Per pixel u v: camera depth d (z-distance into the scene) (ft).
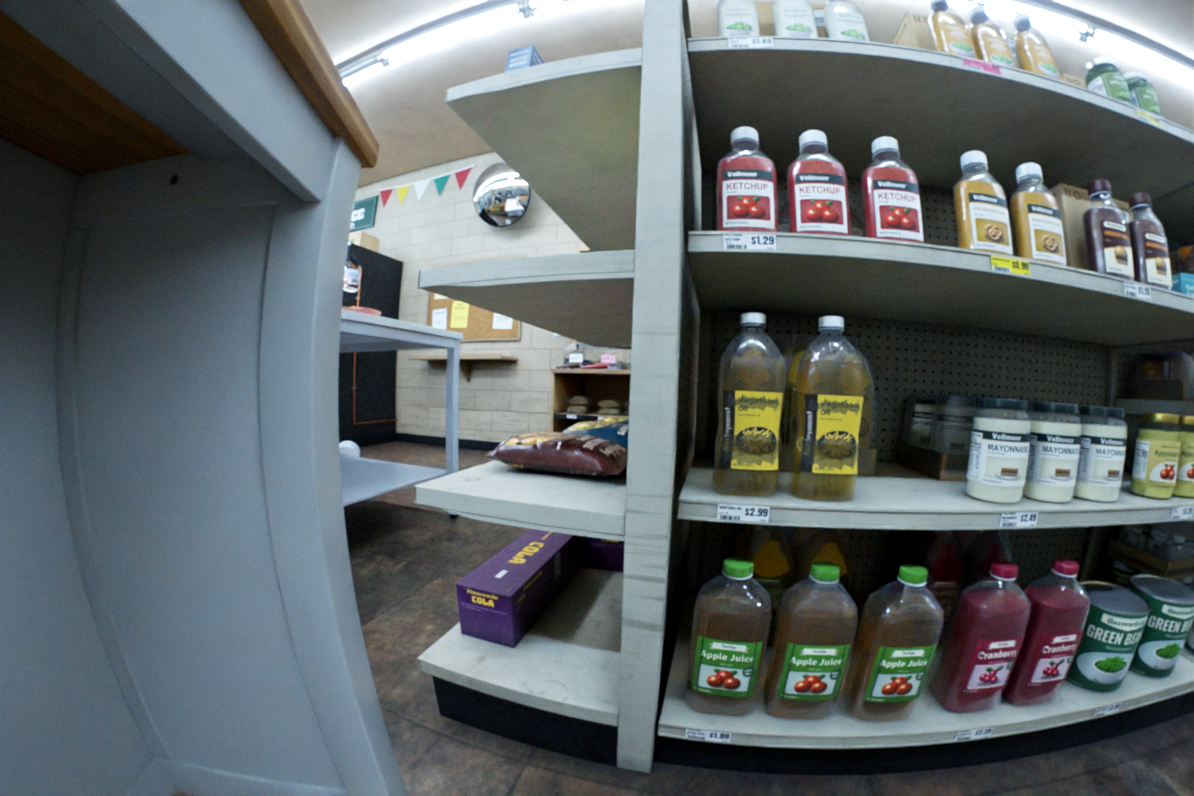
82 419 0.619
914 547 2.523
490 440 12.554
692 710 1.861
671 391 1.671
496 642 2.375
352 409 11.380
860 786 1.570
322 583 0.853
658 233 1.641
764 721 1.745
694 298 3.597
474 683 2.017
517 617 2.408
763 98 1.986
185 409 0.736
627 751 1.831
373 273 11.696
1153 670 1.194
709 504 1.795
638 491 1.726
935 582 2.188
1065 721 1.271
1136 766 0.960
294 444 0.818
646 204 1.643
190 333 0.726
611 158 2.586
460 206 12.376
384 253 13.186
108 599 0.653
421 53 7.015
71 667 0.482
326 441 0.904
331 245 0.848
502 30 6.664
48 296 0.509
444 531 5.455
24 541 0.429
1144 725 1.164
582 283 1.898
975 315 2.241
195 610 0.756
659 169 1.620
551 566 2.982
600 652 2.387
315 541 0.844
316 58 0.526
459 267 1.862
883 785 1.540
